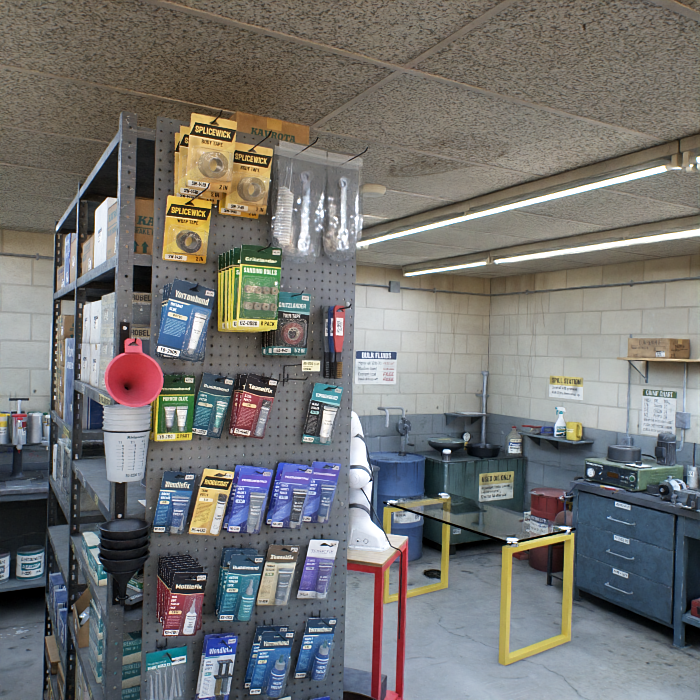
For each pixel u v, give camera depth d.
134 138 1.720
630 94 2.001
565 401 6.086
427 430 6.669
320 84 1.999
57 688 2.878
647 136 2.367
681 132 2.326
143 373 1.642
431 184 3.144
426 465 6.250
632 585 4.569
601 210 3.603
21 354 4.893
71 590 2.524
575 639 4.346
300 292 1.949
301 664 1.952
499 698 3.573
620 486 4.805
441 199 3.442
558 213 3.716
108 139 2.608
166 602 1.666
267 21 1.622
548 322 6.289
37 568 4.480
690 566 4.377
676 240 4.443
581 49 1.718
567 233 4.299
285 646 1.874
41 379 4.962
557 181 2.891
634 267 5.470
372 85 1.992
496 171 2.901
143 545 1.694
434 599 4.973
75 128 2.485
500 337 6.868
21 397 4.900
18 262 4.870
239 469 1.840
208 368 1.822
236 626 1.877
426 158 2.737
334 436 2.014
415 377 6.584
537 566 5.716
